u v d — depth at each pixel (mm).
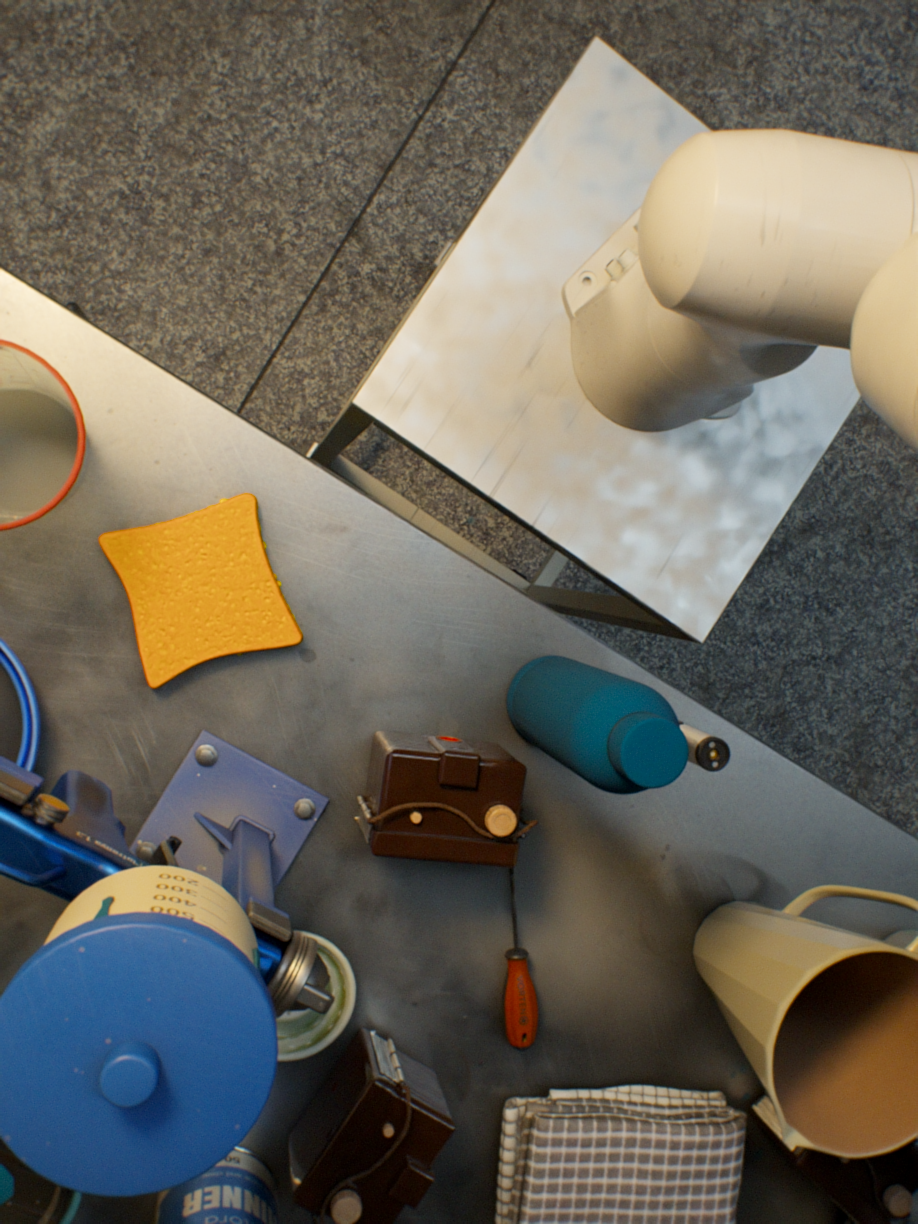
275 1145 830
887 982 773
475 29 1681
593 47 937
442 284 927
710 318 625
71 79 1570
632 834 868
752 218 576
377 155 1663
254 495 789
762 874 893
